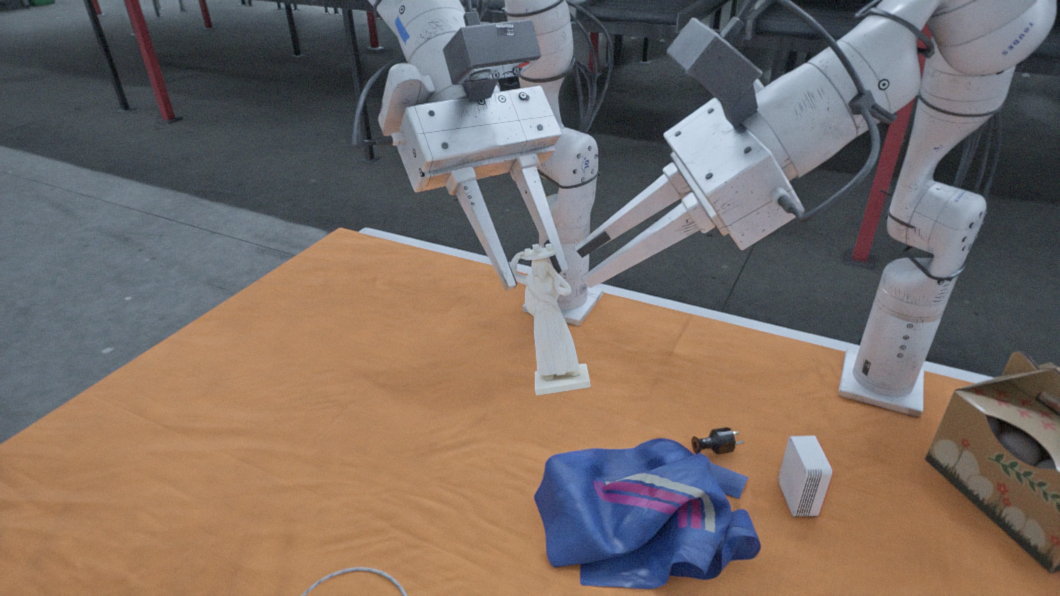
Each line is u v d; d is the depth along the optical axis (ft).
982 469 2.857
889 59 1.587
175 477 3.134
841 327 8.442
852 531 2.833
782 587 2.622
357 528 2.881
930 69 2.626
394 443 3.296
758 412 3.442
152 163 13.356
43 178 12.798
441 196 11.866
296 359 3.860
